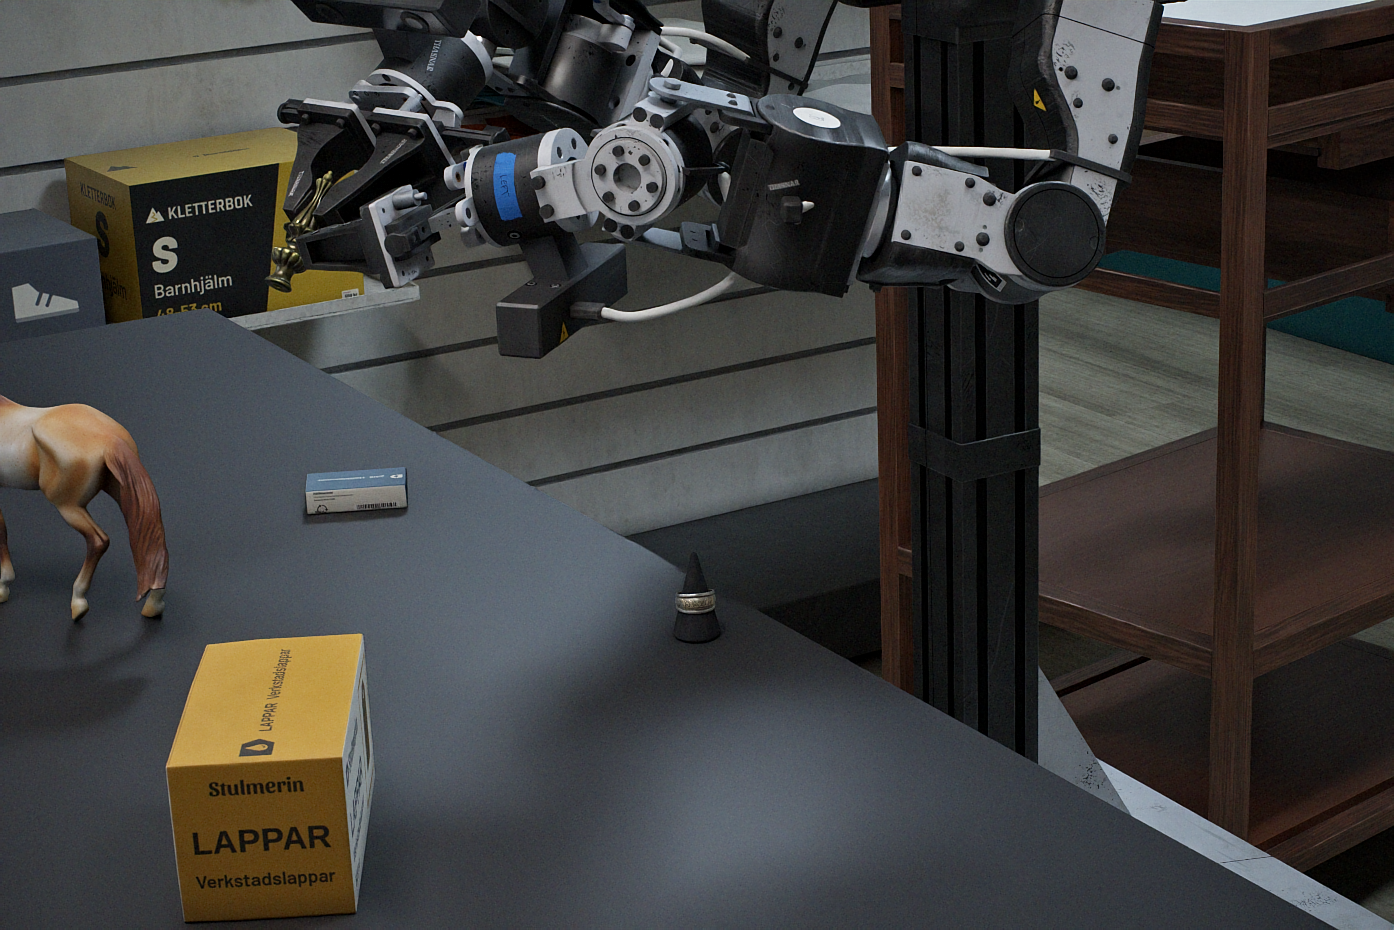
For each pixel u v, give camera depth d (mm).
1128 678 3084
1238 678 2508
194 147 3083
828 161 1397
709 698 1423
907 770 1325
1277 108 2364
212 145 3090
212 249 2957
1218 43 2346
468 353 3428
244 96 3183
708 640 1499
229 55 3171
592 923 1183
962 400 1682
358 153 1563
